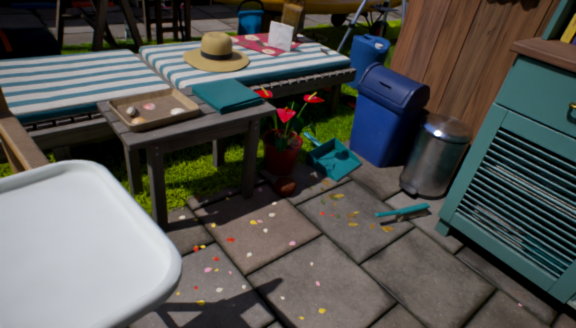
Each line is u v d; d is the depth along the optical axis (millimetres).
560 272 1357
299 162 1940
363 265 1437
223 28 3725
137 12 3761
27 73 1557
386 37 4337
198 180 1715
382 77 1867
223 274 1308
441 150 1688
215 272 1310
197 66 1848
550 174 1215
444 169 1741
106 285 369
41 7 3415
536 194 1277
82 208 448
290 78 2078
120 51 1897
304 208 1662
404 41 1996
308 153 1914
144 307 343
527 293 1441
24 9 3321
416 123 2080
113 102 1264
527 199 1712
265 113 1432
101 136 1494
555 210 1234
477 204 1604
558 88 1131
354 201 1755
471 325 1283
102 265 387
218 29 3673
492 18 1628
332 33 4181
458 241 1631
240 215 1566
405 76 1866
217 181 1730
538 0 1481
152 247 415
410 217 1707
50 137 1366
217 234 1459
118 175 1642
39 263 378
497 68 1669
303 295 1285
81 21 3285
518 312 1359
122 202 457
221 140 1710
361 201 1762
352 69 2355
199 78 1760
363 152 2063
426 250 1554
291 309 1233
